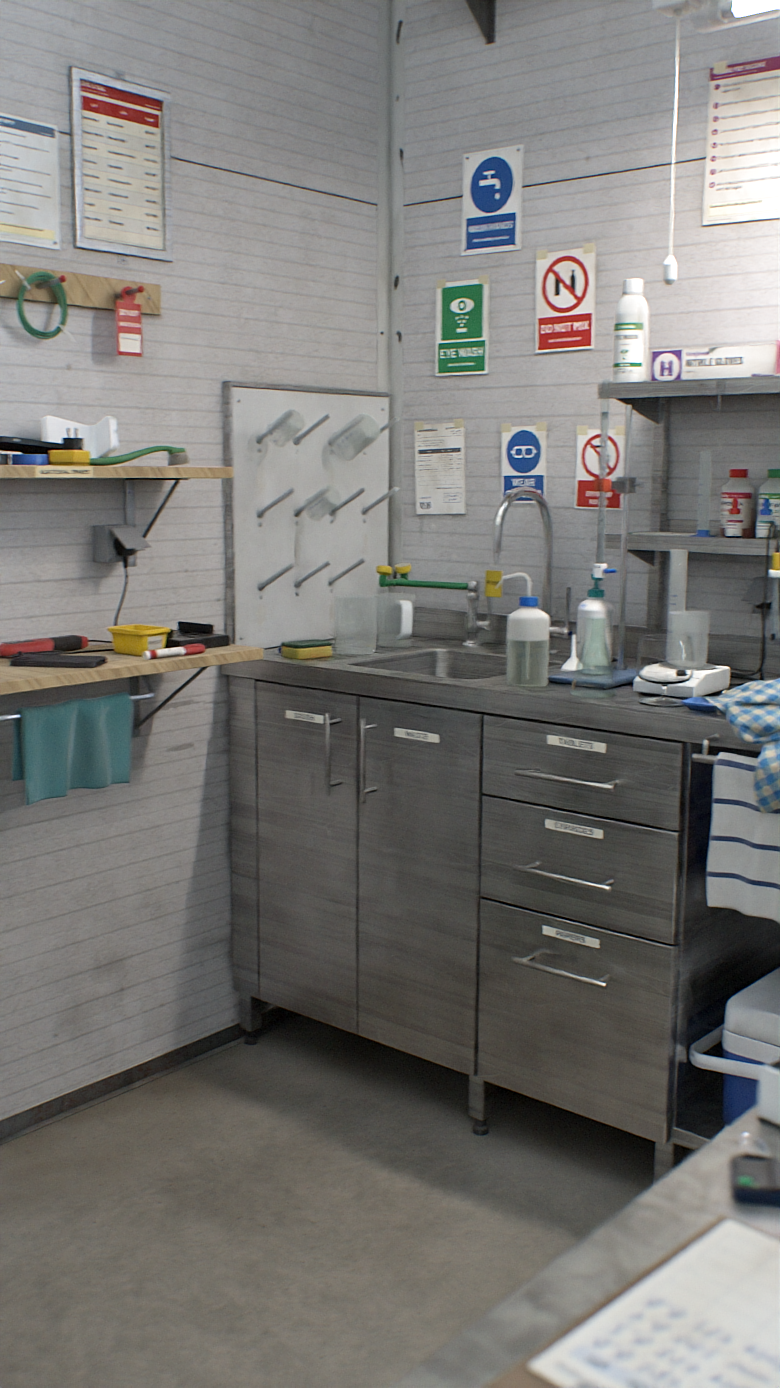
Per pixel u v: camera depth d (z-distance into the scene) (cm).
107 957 280.7
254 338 293.4
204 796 296.7
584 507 295.9
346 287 313.4
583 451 294.4
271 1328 206.6
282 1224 235.5
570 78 286.3
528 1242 230.4
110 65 257.7
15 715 229.1
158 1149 261.4
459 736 255.7
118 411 268.0
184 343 278.8
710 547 255.7
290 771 286.4
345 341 315.1
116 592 272.5
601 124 282.9
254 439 294.2
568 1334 77.6
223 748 299.5
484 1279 219.6
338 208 308.6
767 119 259.2
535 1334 78.0
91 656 244.0
